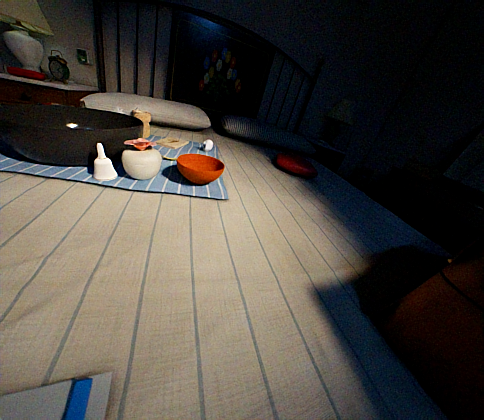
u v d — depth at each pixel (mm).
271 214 399
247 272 244
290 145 1092
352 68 1382
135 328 144
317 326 193
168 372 122
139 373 117
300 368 151
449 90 1276
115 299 159
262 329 178
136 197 314
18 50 652
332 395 135
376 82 1516
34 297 132
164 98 1176
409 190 1276
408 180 1286
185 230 279
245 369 140
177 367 126
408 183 1285
